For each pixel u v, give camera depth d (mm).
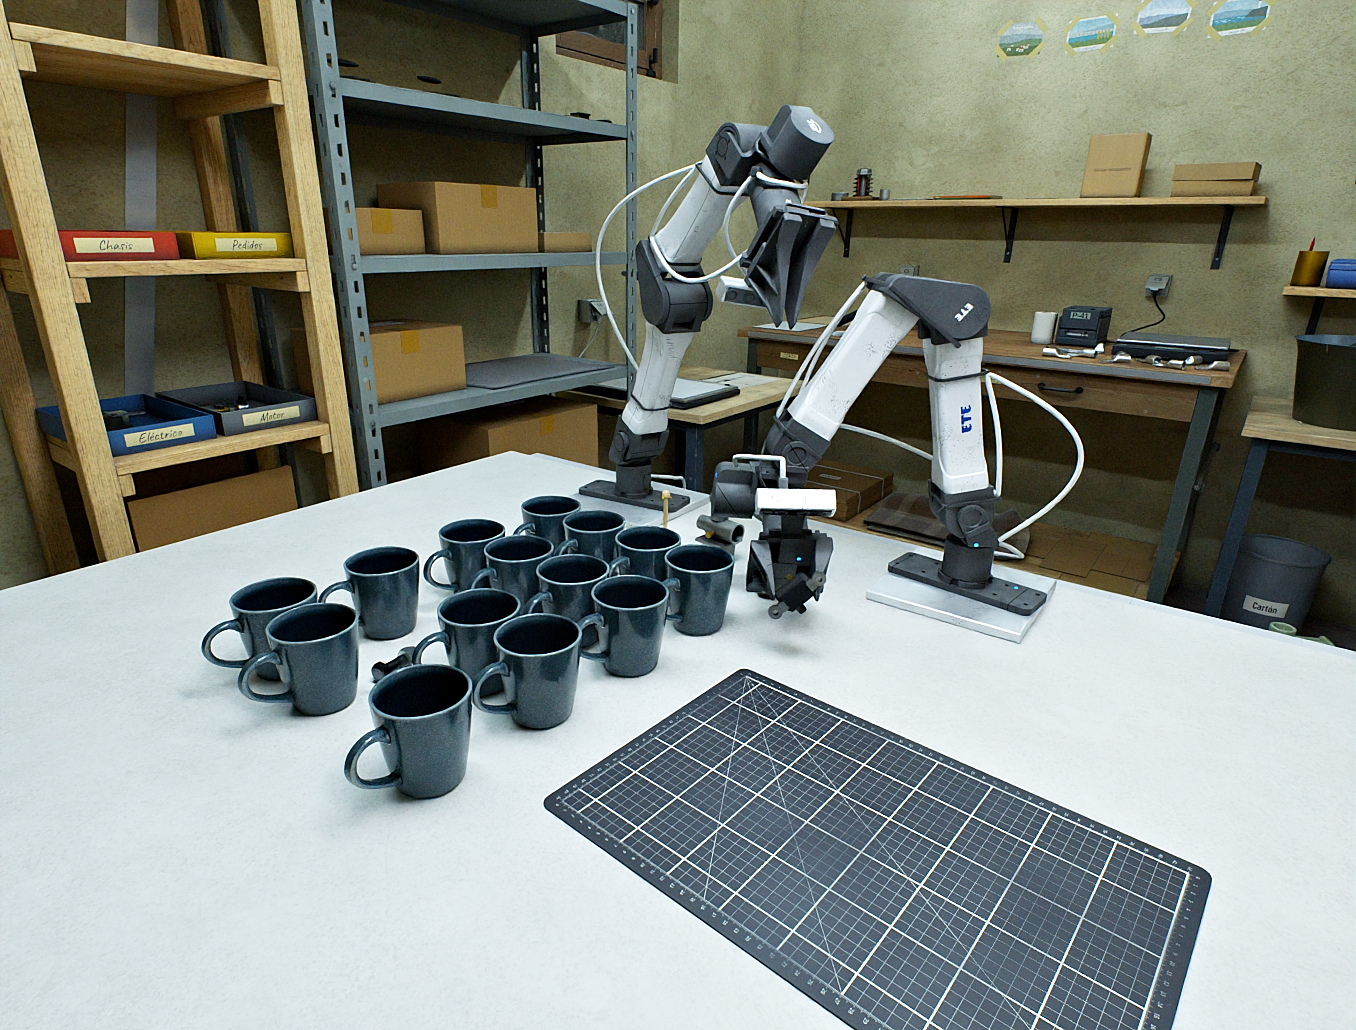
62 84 1423
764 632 959
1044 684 857
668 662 889
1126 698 833
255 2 1641
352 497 1413
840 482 3268
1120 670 887
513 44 2167
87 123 1464
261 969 514
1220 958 534
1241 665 901
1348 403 2149
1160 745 757
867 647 928
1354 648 2514
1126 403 2319
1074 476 953
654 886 584
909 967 521
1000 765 725
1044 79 2787
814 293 3541
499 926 549
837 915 560
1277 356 2595
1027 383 2472
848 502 3076
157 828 633
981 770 718
